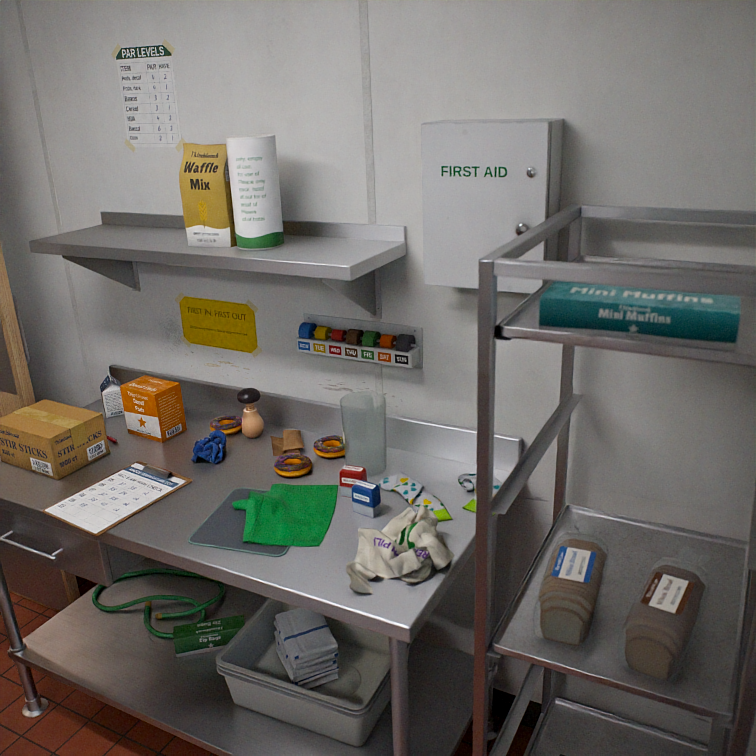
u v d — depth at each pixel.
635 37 1.540
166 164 2.234
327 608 1.537
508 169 1.641
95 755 2.279
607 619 1.527
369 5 1.779
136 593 2.618
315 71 1.904
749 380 1.670
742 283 1.009
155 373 2.541
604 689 2.150
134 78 2.177
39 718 2.424
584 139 1.658
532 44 1.639
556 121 1.610
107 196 2.392
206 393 2.446
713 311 1.102
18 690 2.544
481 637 1.443
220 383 2.443
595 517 1.885
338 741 1.988
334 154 1.961
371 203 1.958
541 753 1.995
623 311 1.158
